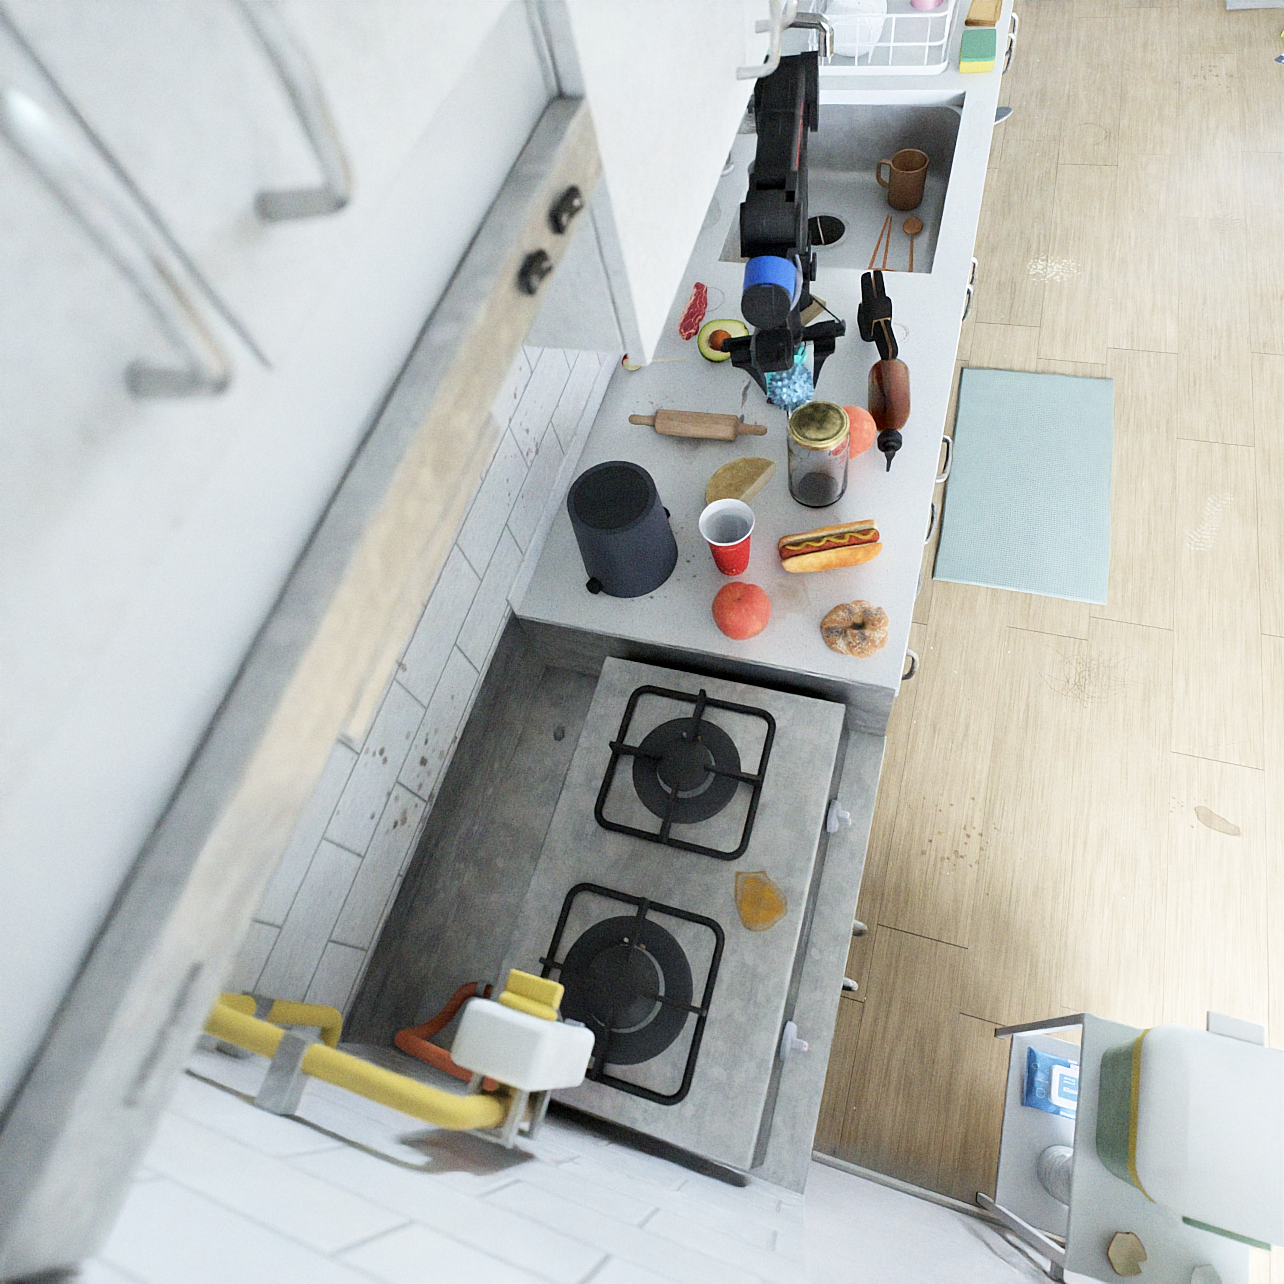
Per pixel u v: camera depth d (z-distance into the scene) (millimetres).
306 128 248
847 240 1834
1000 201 2754
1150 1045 929
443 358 416
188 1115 521
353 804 963
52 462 233
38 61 211
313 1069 603
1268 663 1892
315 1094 698
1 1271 259
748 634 1149
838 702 1208
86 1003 292
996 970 1704
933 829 1857
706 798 1129
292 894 883
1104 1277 999
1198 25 3008
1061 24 3152
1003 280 2586
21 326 218
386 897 1072
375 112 332
